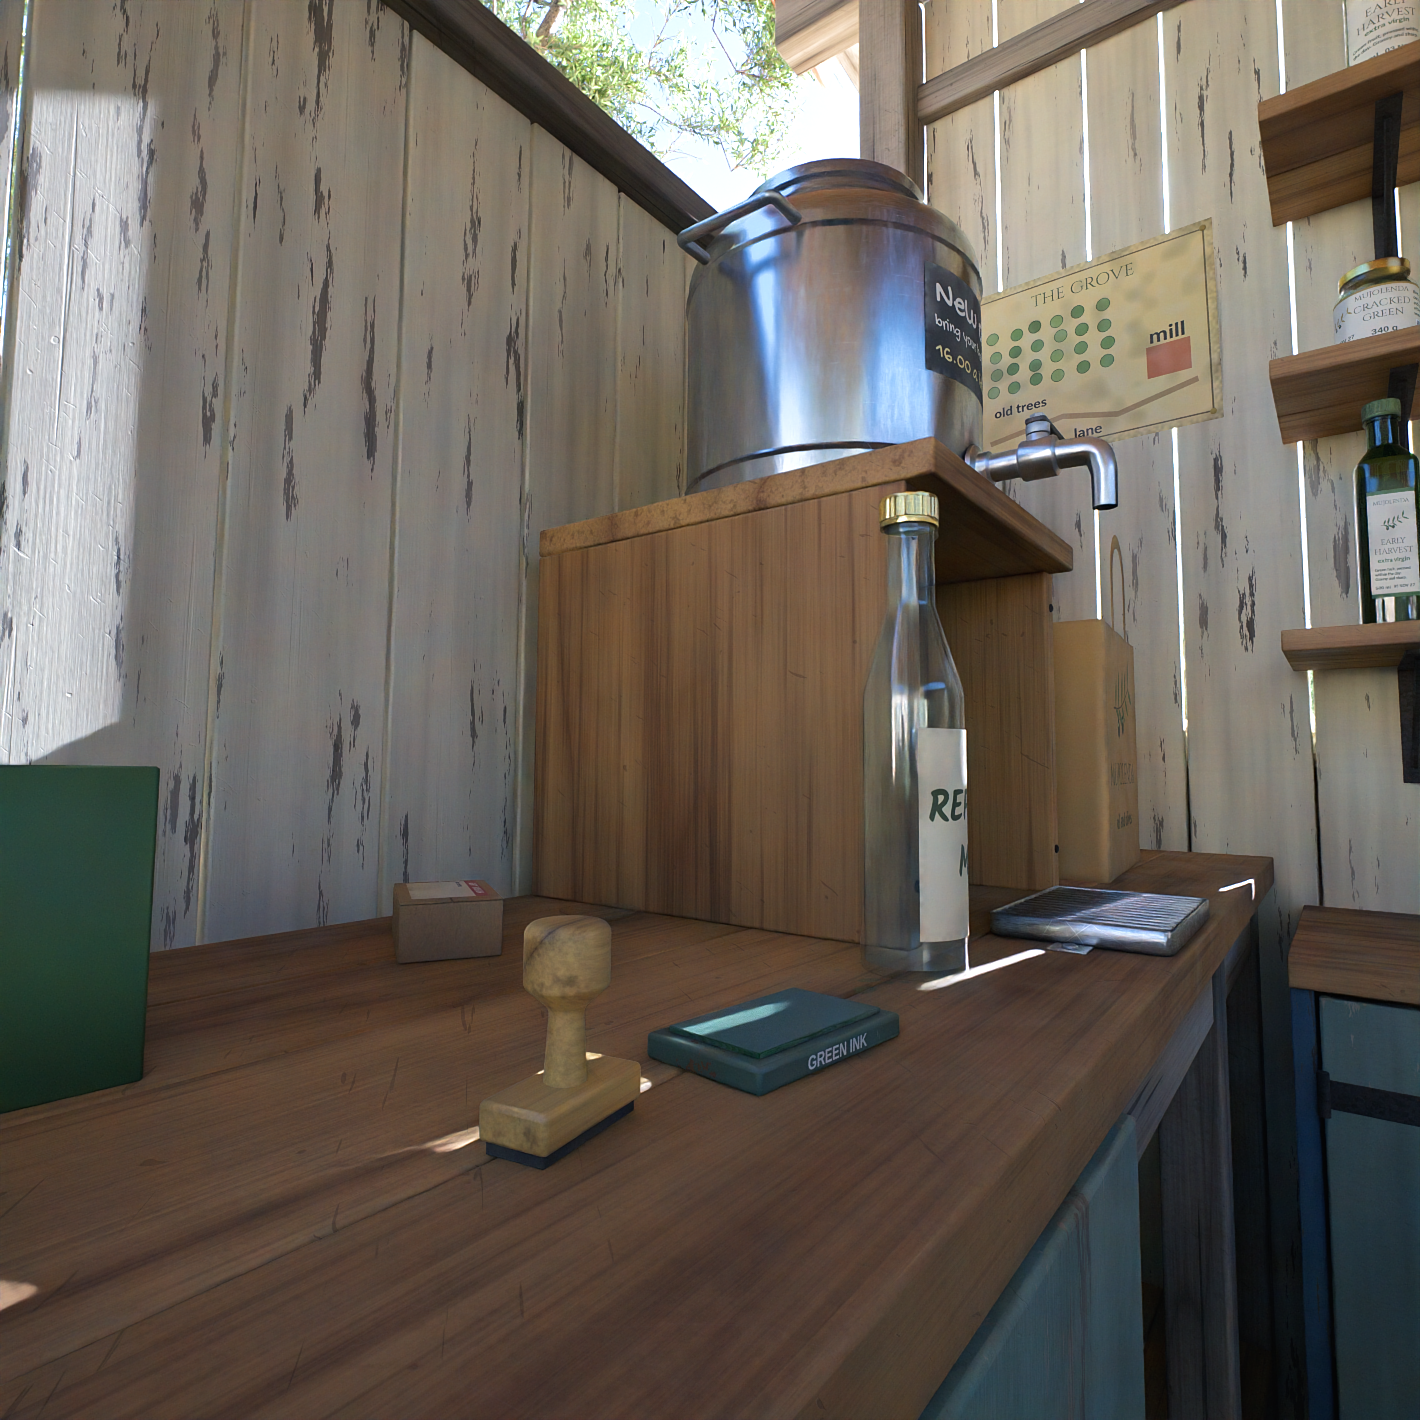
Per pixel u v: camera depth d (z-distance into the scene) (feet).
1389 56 2.952
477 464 2.506
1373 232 3.575
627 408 3.043
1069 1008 1.330
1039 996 1.399
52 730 1.656
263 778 1.974
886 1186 0.763
